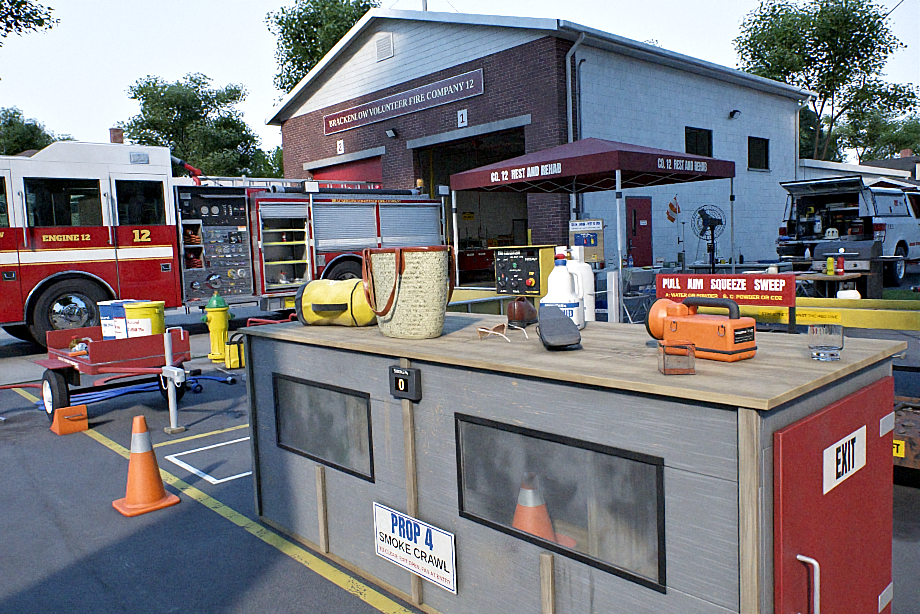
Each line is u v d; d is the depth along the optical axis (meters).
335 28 33.071
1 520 3.462
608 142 10.202
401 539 2.456
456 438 2.213
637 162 8.572
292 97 20.889
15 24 24.481
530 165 9.315
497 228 28.268
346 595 2.565
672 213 12.336
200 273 10.812
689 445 1.616
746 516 1.509
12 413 5.904
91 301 9.650
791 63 34.925
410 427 2.366
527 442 3.201
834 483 1.742
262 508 3.293
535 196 14.486
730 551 1.564
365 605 2.488
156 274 10.185
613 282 5.309
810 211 13.778
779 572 1.547
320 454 3.551
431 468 2.327
